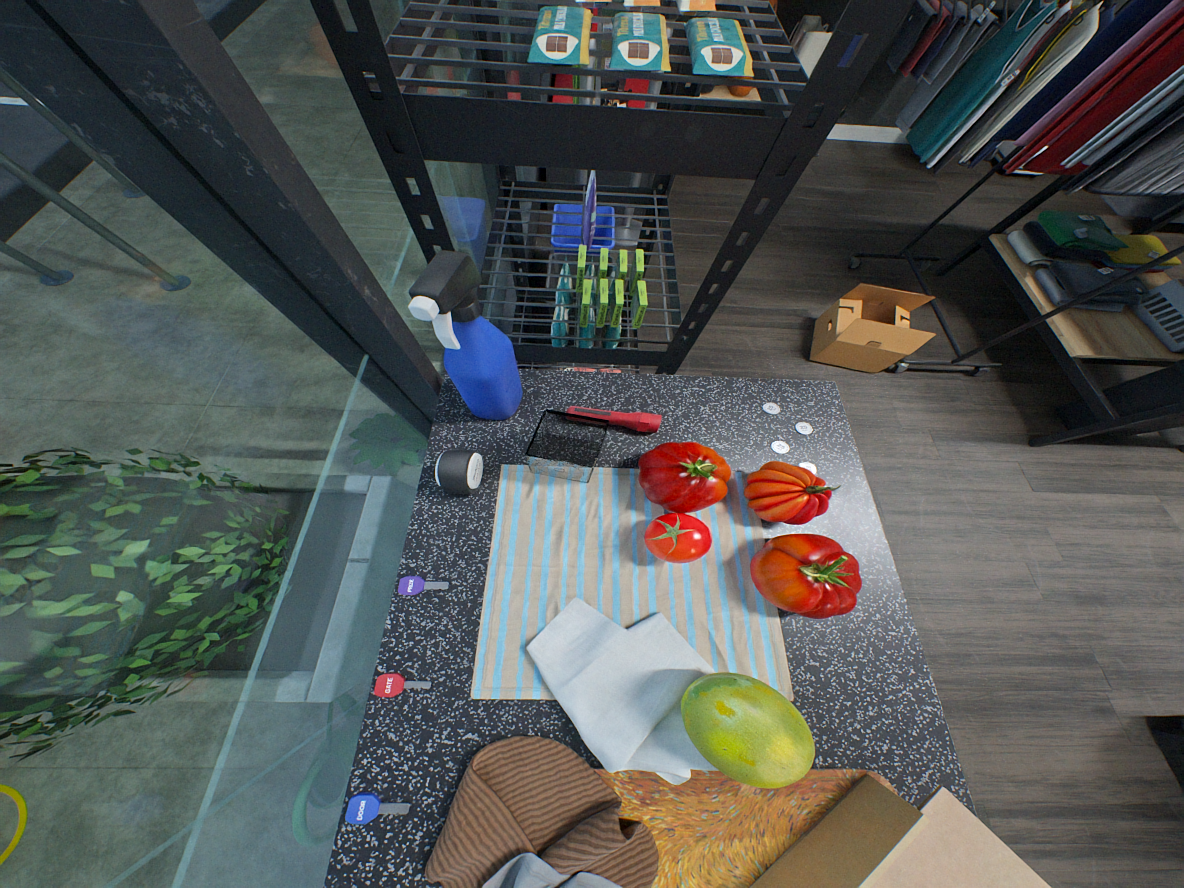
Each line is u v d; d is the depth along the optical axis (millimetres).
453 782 320
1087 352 1426
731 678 302
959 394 1654
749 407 504
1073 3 1840
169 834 930
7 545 396
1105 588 1307
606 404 496
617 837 281
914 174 2433
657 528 375
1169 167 1011
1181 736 1078
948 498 1431
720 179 2304
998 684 1161
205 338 1597
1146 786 1065
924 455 1509
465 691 349
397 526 897
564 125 290
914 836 274
